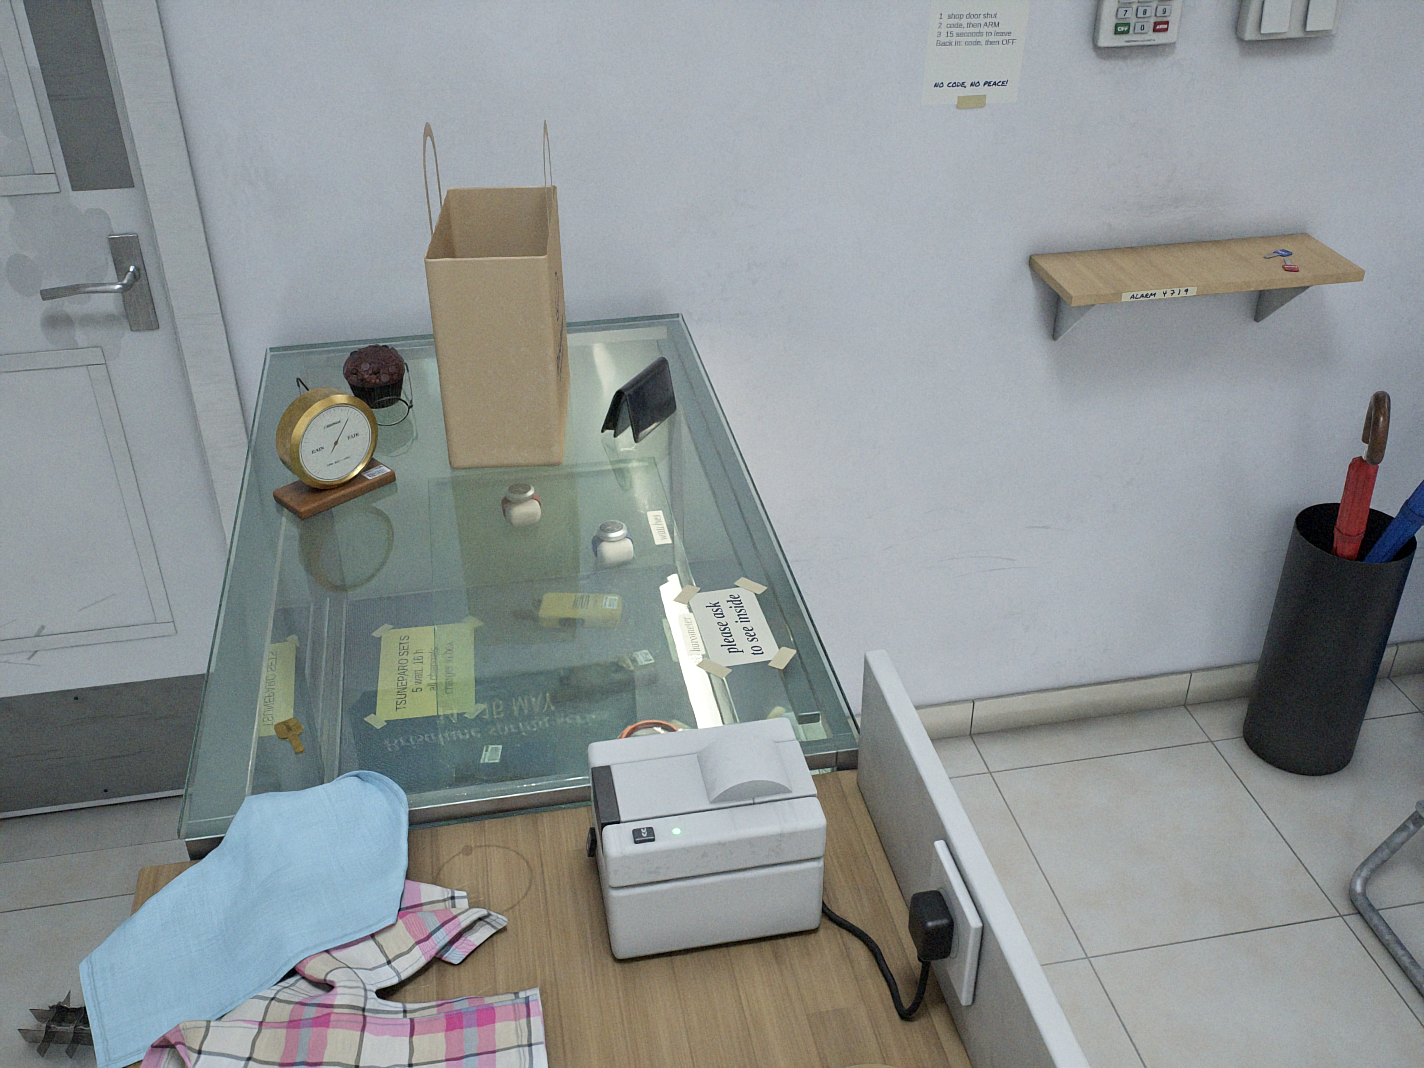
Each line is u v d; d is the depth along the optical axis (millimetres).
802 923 1120
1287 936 2308
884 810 1195
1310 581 2448
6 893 2406
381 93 1909
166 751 2539
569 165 2010
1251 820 2535
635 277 2119
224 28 1829
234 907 1153
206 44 1835
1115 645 2702
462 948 1111
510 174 2000
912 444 2371
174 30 1818
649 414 1786
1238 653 2776
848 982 1093
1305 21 2075
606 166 2021
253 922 1115
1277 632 2556
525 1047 1026
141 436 2215
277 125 1905
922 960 1026
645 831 1053
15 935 2328
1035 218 2194
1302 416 2498
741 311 2182
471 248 1828
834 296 2199
